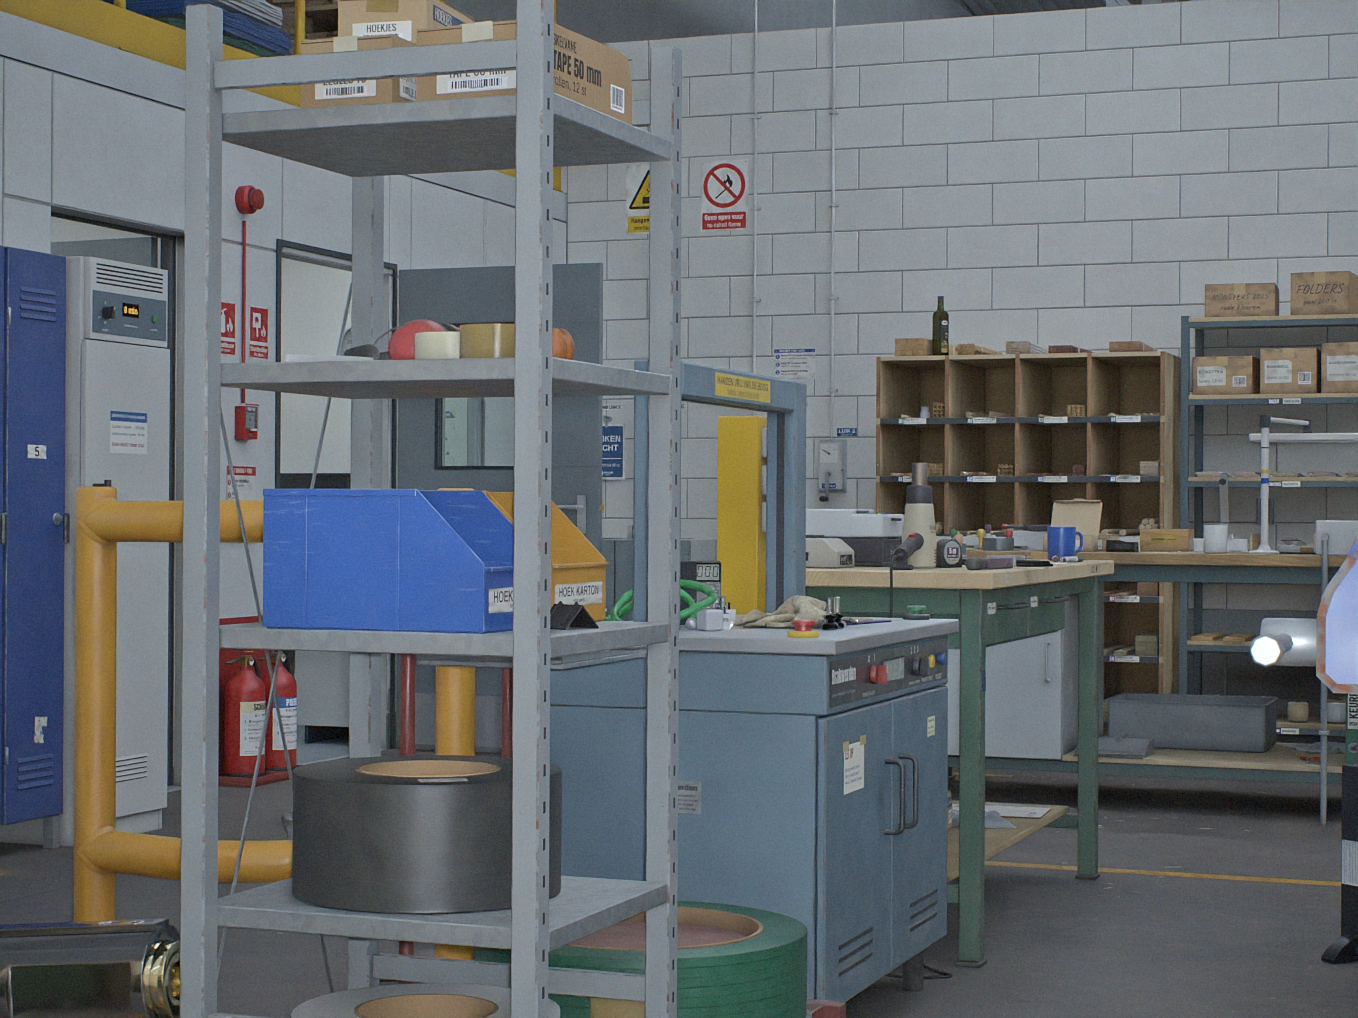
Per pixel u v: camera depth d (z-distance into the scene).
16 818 6.856
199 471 3.318
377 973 3.778
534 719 3.130
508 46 3.160
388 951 5.445
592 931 3.309
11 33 7.616
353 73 3.245
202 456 3.316
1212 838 7.432
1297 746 8.466
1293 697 10.552
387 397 3.718
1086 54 10.899
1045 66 10.968
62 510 7.058
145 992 3.370
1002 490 11.016
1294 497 10.554
